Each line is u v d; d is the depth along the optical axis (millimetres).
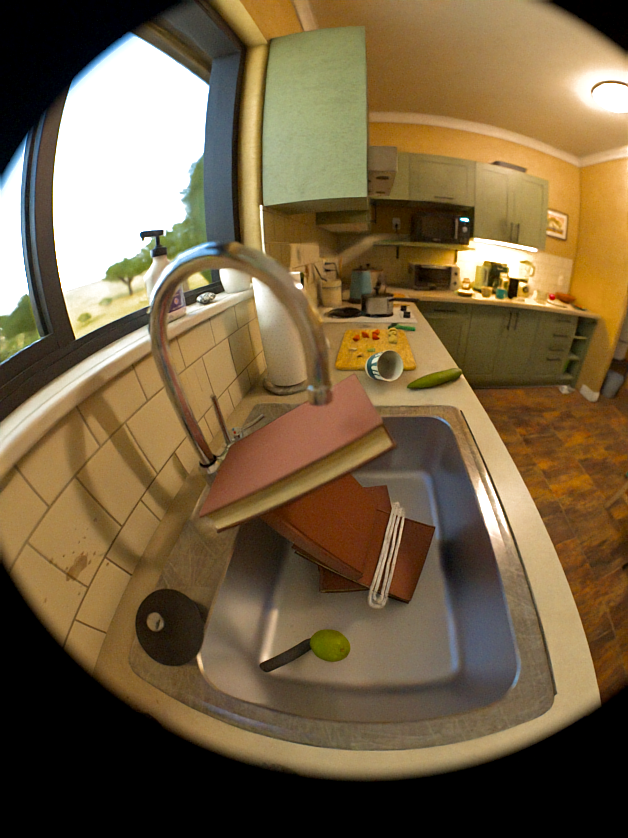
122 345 248
